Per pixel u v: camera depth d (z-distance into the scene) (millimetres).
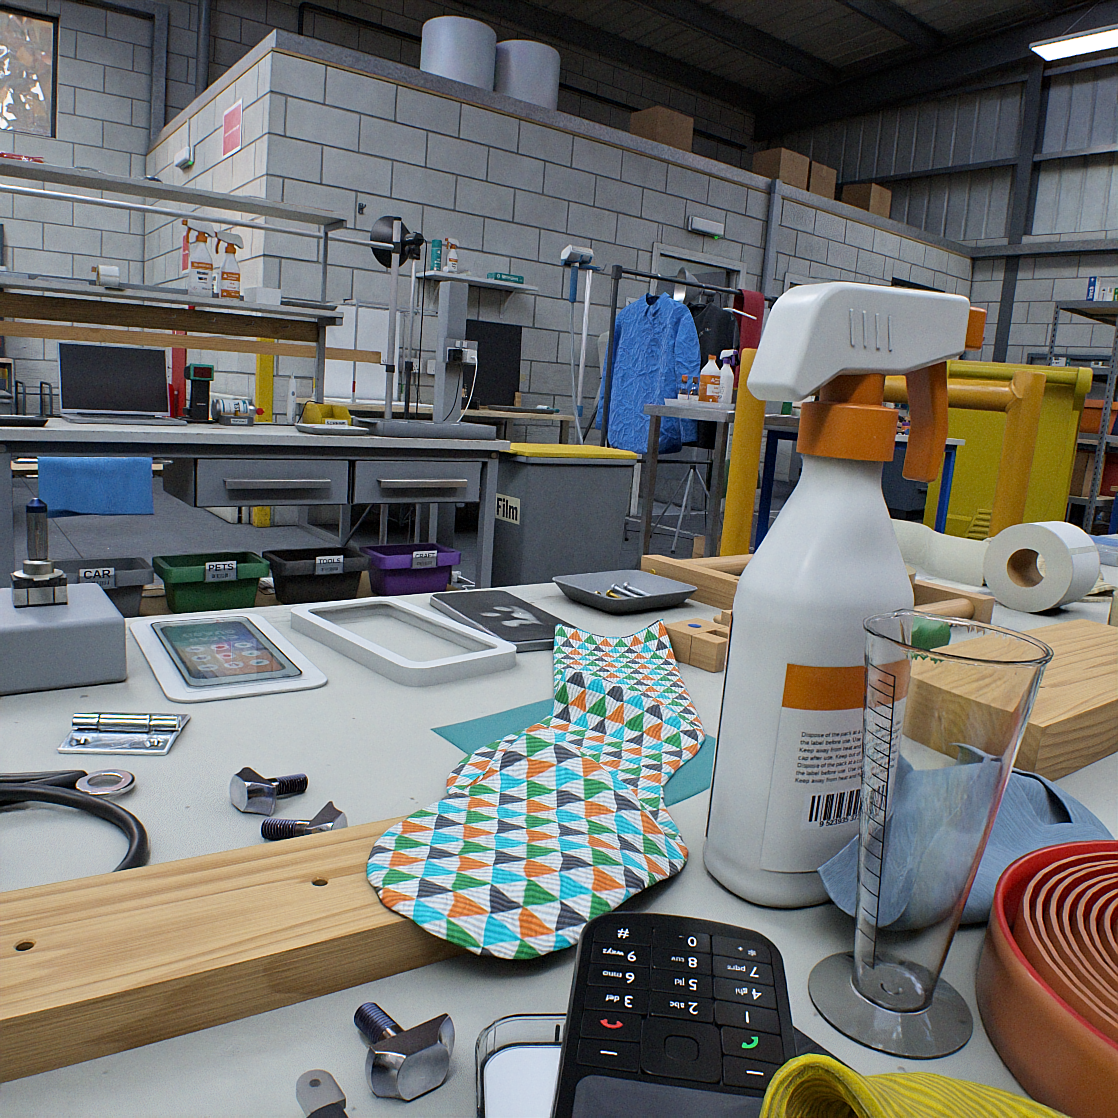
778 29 9421
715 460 3532
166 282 6831
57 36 6800
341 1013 248
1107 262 8153
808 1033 254
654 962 237
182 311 2695
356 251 5234
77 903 257
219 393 5672
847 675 301
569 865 297
